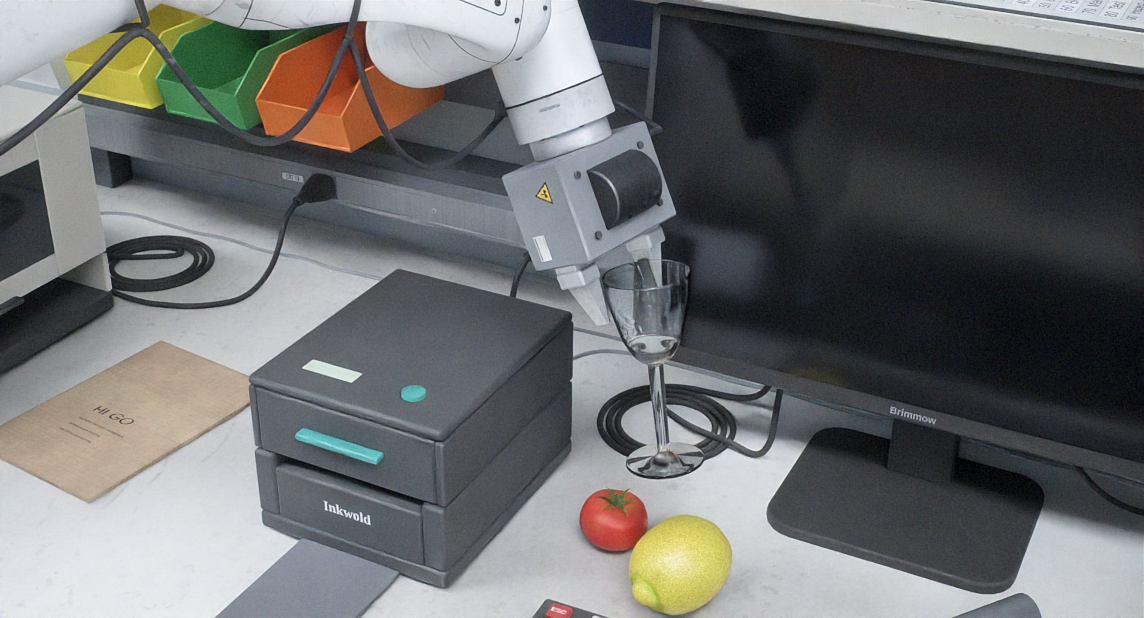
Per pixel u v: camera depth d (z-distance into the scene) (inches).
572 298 65.05
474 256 68.58
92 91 61.35
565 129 40.06
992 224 44.87
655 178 41.09
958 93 44.03
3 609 45.88
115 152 74.70
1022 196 44.17
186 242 69.11
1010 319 45.60
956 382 47.10
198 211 72.84
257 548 48.79
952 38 42.58
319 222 71.88
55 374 58.64
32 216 62.84
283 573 47.09
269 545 48.94
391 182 64.42
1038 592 47.26
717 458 53.90
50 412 55.79
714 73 47.41
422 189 63.78
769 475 52.96
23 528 49.60
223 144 68.15
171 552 48.54
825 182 46.90
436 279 52.96
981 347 46.33
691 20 47.17
